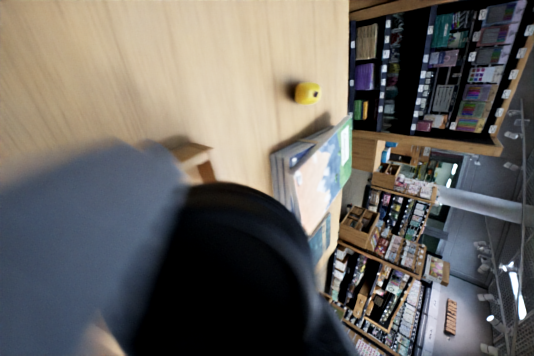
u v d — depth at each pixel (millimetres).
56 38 99
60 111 109
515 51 986
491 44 992
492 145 1073
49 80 101
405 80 1463
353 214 3168
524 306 3087
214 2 164
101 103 124
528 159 4405
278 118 275
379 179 3942
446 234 5325
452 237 5216
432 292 4683
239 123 225
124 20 121
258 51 218
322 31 306
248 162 251
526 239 3661
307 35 278
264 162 275
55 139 110
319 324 59
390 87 1429
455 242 5154
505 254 4286
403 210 4078
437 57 1106
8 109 91
